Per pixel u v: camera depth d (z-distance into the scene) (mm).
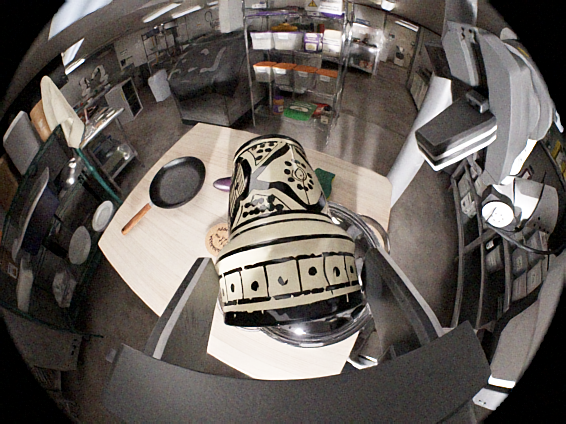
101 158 1703
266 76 1572
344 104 2526
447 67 84
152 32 1896
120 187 1746
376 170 1774
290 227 82
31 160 266
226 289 83
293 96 2411
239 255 80
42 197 373
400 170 538
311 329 225
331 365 326
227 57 1276
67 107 353
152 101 3076
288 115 1844
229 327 385
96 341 795
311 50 1181
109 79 2738
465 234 1128
